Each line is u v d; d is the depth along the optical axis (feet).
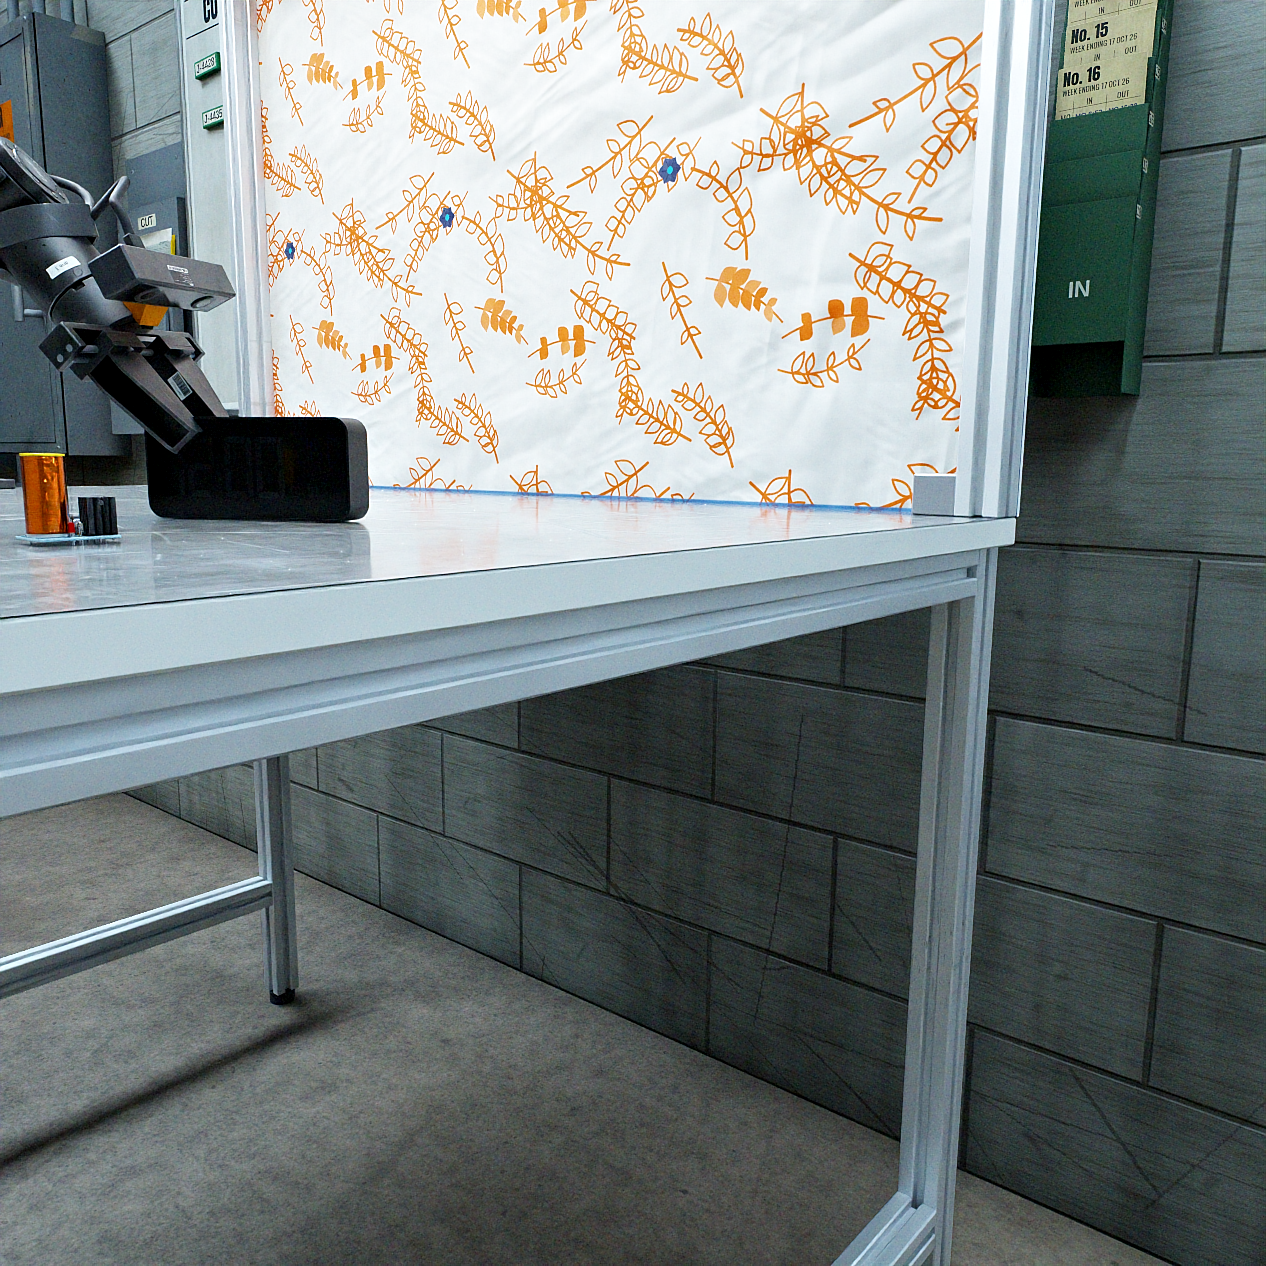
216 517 2.506
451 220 4.352
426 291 4.506
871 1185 4.392
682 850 5.269
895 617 4.377
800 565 2.127
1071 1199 4.194
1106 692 3.874
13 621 1.030
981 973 4.323
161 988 5.947
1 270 2.466
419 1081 5.089
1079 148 3.560
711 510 3.181
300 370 5.185
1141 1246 4.038
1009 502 2.941
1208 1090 3.814
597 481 3.998
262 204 5.197
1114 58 3.460
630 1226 4.145
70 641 1.071
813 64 3.220
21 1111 4.829
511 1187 4.359
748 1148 4.619
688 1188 4.363
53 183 2.542
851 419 3.279
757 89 3.355
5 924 6.730
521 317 4.156
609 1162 4.519
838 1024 4.800
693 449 3.688
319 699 1.377
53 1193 4.298
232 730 1.255
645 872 5.447
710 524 2.523
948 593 2.767
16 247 2.416
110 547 1.770
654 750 5.308
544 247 4.032
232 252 5.219
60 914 6.883
